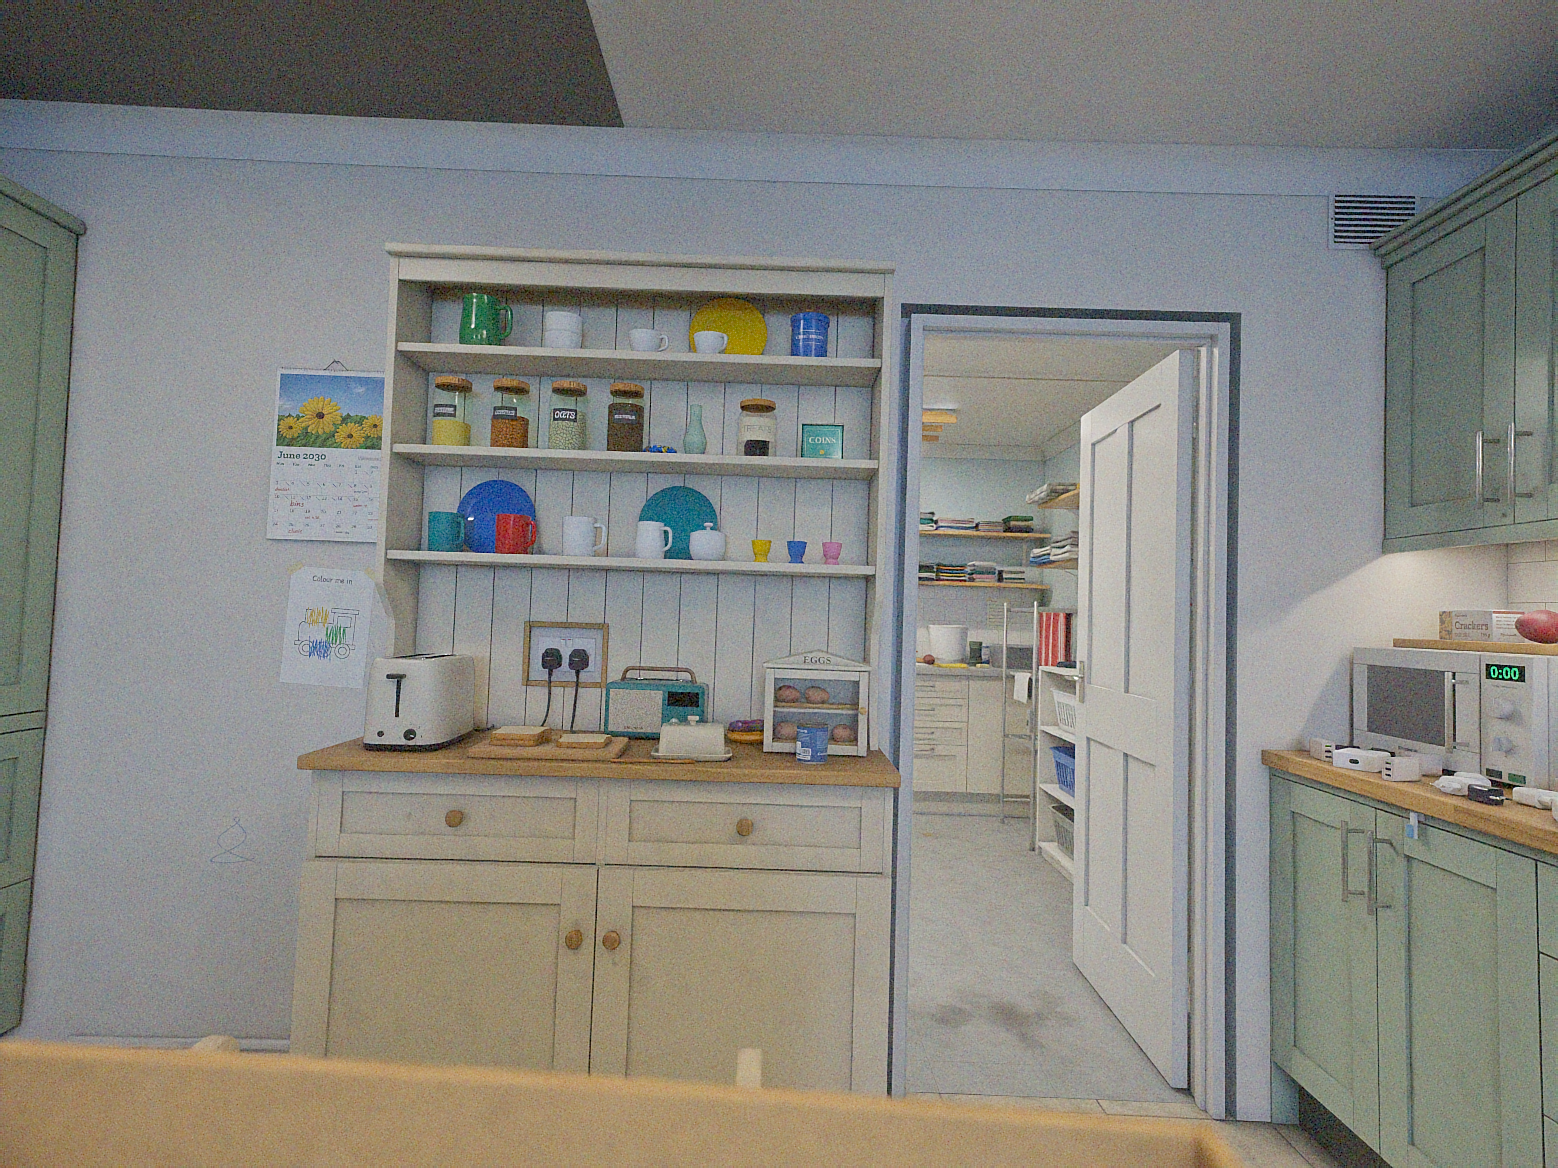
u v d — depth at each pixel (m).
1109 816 2.613
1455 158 2.052
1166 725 2.200
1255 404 2.081
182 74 1.895
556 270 1.889
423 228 2.095
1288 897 1.957
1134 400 2.484
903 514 2.108
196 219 2.094
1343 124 1.938
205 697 2.045
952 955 2.906
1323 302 2.092
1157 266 2.095
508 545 1.893
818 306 2.073
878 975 1.600
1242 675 2.053
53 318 2.018
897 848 2.035
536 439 2.058
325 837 1.627
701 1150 0.186
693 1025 1.603
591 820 1.630
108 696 2.044
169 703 2.044
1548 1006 1.319
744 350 2.051
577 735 1.753
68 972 2.017
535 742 1.676
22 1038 2.011
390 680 1.666
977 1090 2.086
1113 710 2.569
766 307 2.073
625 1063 1.593
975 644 5.130
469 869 1.607
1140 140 2.016
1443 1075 1.522
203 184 2.098
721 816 1.639
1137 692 2.425
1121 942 2.464
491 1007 1.604
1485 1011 1.439
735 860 1.627
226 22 1.719
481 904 1.612
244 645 2.050
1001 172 2.092
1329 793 1.828
